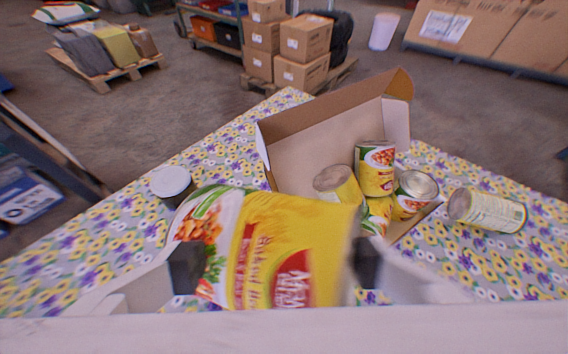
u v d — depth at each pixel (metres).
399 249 0.423
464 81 2.349
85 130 1.746
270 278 0.087
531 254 0.419
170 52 2.762
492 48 2.341
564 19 1.950
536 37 2.112
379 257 0.084
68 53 1.929
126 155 1.569
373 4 4.433
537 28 2.073
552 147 1.675
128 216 0.463
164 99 2.053
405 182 0.405
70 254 0.410
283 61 1.736
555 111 1.995
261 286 0.089
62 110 1.920
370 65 2.580
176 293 0.086
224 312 0.050
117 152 1.588
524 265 0.406
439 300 0.061
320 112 0.348
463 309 0.050
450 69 2.534
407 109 0.413
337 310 0.050
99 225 0.448
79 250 0.415
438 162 0.576
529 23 2.082
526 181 1.453
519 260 0.412
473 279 0.389
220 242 0.102
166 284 0.082
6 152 0.699
